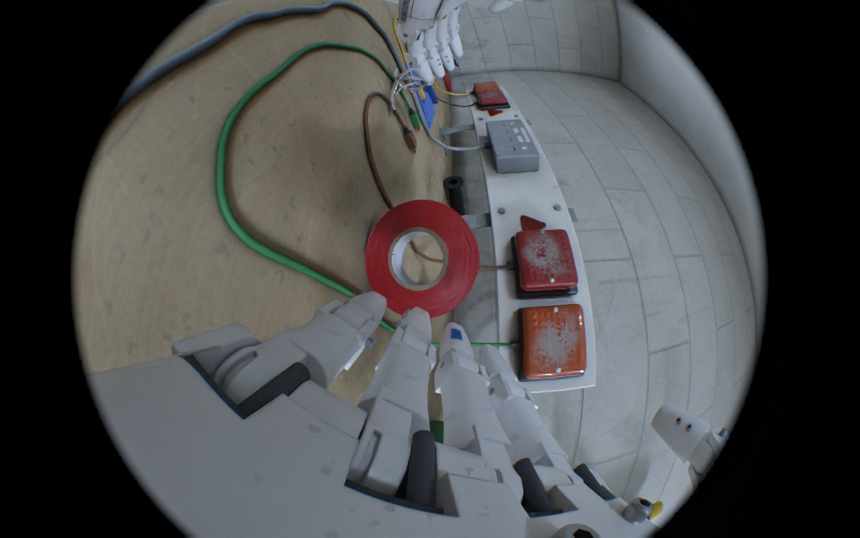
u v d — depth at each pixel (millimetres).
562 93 720
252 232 77
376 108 185
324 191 123
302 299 106
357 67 143
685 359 211
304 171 106
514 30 652
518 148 327
